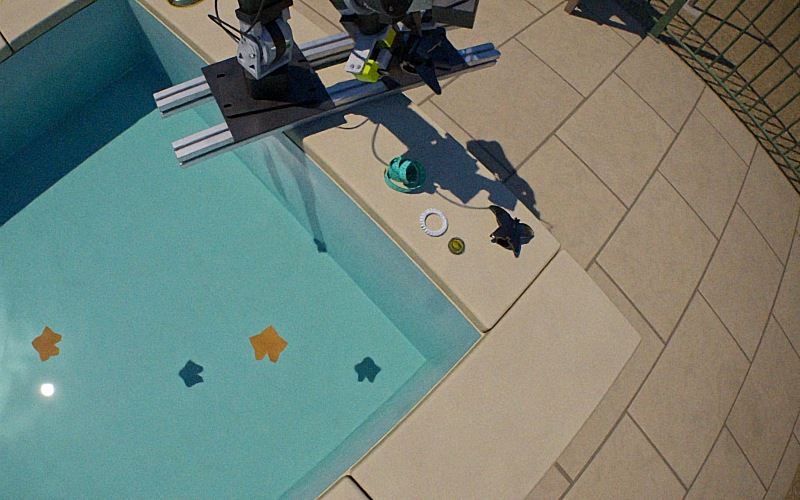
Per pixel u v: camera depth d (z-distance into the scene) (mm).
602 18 1738
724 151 1517
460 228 789
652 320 1270
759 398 1171
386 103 874
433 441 673
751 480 1077
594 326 733
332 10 1658
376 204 801
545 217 1378
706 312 1277
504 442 671
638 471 1116
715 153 1509
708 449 1125
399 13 432
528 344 723
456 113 1502
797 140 1597
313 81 831
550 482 1118
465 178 822
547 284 757
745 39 1839
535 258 773
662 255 1345
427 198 807
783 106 1325
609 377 703
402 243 797
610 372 706
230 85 815
